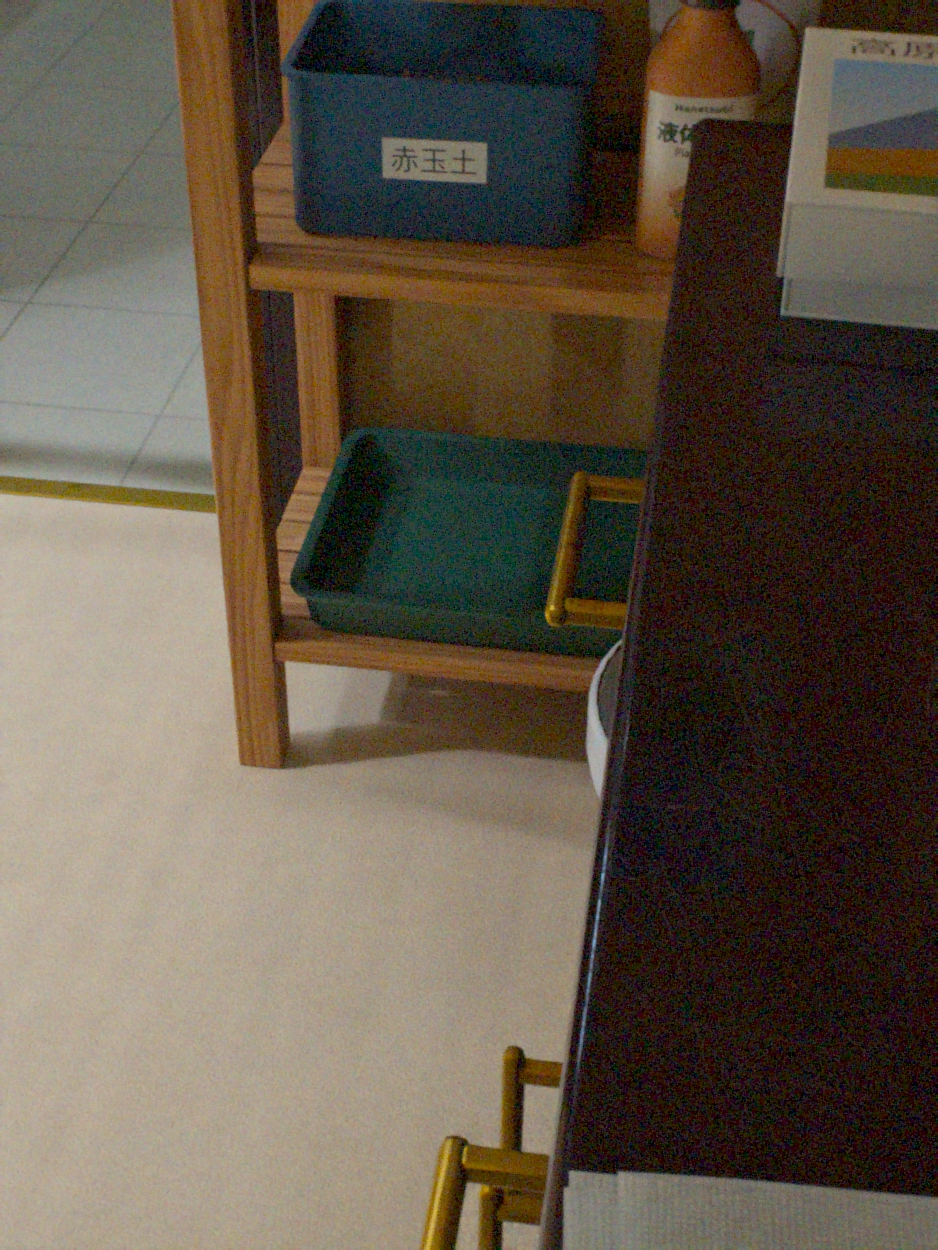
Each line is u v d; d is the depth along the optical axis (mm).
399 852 1417
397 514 1557
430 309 1577
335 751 1512
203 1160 1187
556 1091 1233
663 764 443
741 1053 372
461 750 1514
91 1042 1265
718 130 766
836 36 730
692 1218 334
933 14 1366
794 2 1259
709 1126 358
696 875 413
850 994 385
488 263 1230
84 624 1651
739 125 771
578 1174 347
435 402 1631
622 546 1521
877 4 1368
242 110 1179
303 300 1532
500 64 1324
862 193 608
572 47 1310
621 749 448
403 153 1217
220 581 1706
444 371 1611
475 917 1362
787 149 750
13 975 1314
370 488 1590
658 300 1194
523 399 1615
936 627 489
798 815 429
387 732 1532
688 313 633
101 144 2541
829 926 401
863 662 476
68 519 1788
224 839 1428
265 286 1233
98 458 1879
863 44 723
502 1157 469
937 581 506
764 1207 336
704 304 639
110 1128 1207
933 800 434
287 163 1364
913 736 452
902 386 593
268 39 1444
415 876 1396
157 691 1574
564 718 1548
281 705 1470
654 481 547
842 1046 374
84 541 1757
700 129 769
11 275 2214
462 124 1201
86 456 1882
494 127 1200
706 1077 367
